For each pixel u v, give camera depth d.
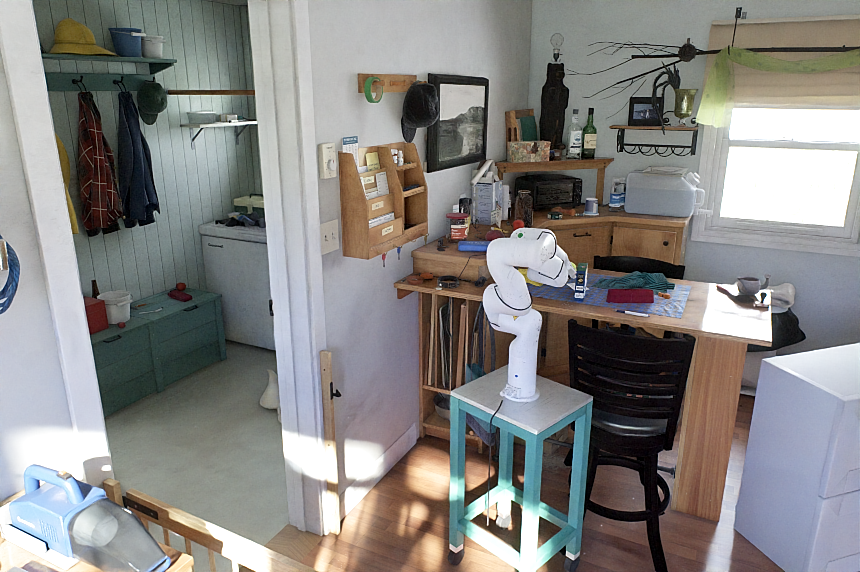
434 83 2.812
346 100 2.317
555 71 3.781
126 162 3.638
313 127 2.140
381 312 2.759
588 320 3.866
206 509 2.725
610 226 3.748
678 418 2.297
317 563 2.415
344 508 2.669
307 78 2.078
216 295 4.072
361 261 2.557
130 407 3.593
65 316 1.430
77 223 3.559
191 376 3.977
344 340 2.521
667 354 2.081
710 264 3.893
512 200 4.115
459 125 3.112
